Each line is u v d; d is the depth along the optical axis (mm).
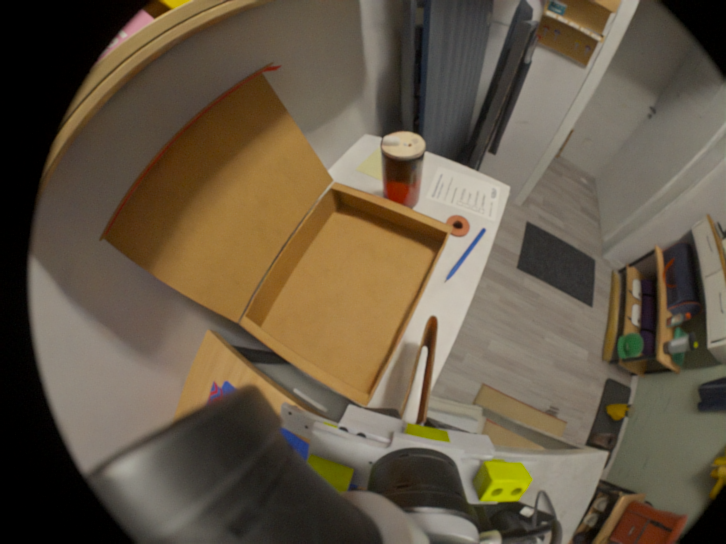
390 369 336
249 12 106
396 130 690
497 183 476
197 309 290
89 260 85
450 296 380
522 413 1048
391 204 366
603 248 1433
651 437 651
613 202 1387
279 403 289
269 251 311
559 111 812
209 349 307
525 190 1386
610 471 790
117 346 137
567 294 1303
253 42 149
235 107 189
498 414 778
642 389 943
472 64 618
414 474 88
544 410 1052
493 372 1136
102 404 94
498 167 1360
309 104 319
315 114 348
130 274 151
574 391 1084
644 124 924
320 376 271
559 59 572
